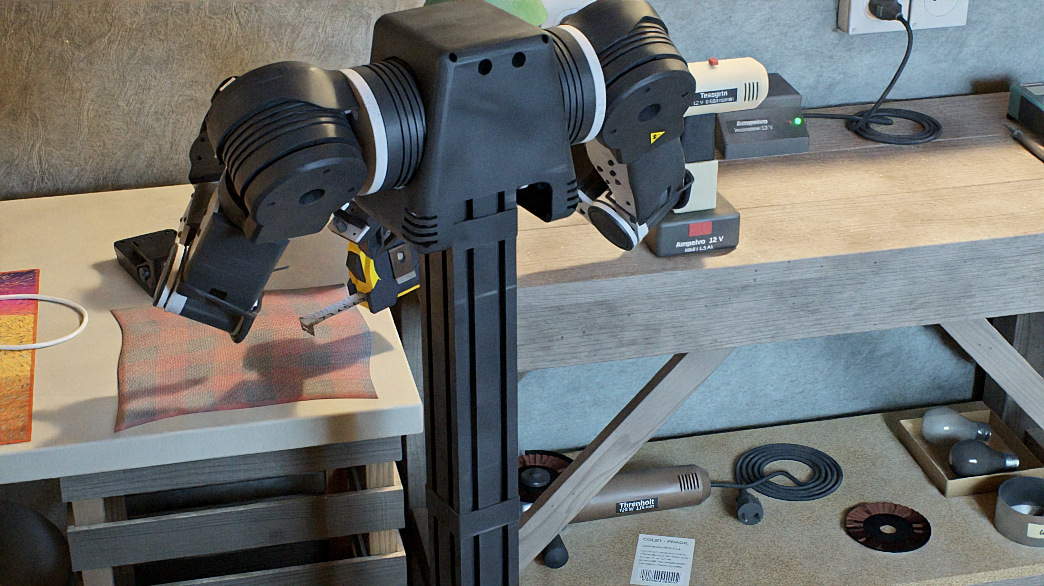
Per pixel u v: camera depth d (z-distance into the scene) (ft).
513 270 4.750
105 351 6.064
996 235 6.735
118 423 5.628
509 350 4.854
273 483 8.301
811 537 7.783
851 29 7.767
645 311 6.581
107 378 5.895
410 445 7.952
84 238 6.892
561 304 6.417
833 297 6.744
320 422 5.684
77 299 6.419
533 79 4.415
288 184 4.177
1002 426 8.474
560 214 4.635
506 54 4.342
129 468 5.608
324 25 7.357
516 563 5.193
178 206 7.166
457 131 4.353
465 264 4.694
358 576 6.177
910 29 7.473
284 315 6.295
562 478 6.995
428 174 4.373
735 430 8.770
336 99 4.285
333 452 5.927
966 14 7.864
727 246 6.621
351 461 5.959
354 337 6.144
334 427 5.705
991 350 7.148
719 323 6.680
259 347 6.081
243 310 4.704
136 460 5.594
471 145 4.392
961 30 8.049
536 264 6.521
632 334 6.614
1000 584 7.604
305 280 6.553
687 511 7.968
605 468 6.978
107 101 7.293
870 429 8.603
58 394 5.801
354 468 7.676
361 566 6.161
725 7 7.733
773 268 6.553
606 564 7.605
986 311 6.937
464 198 4.444
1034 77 8.248
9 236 6.910
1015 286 6.914
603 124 4.685
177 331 6.188
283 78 4.221
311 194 4.332
